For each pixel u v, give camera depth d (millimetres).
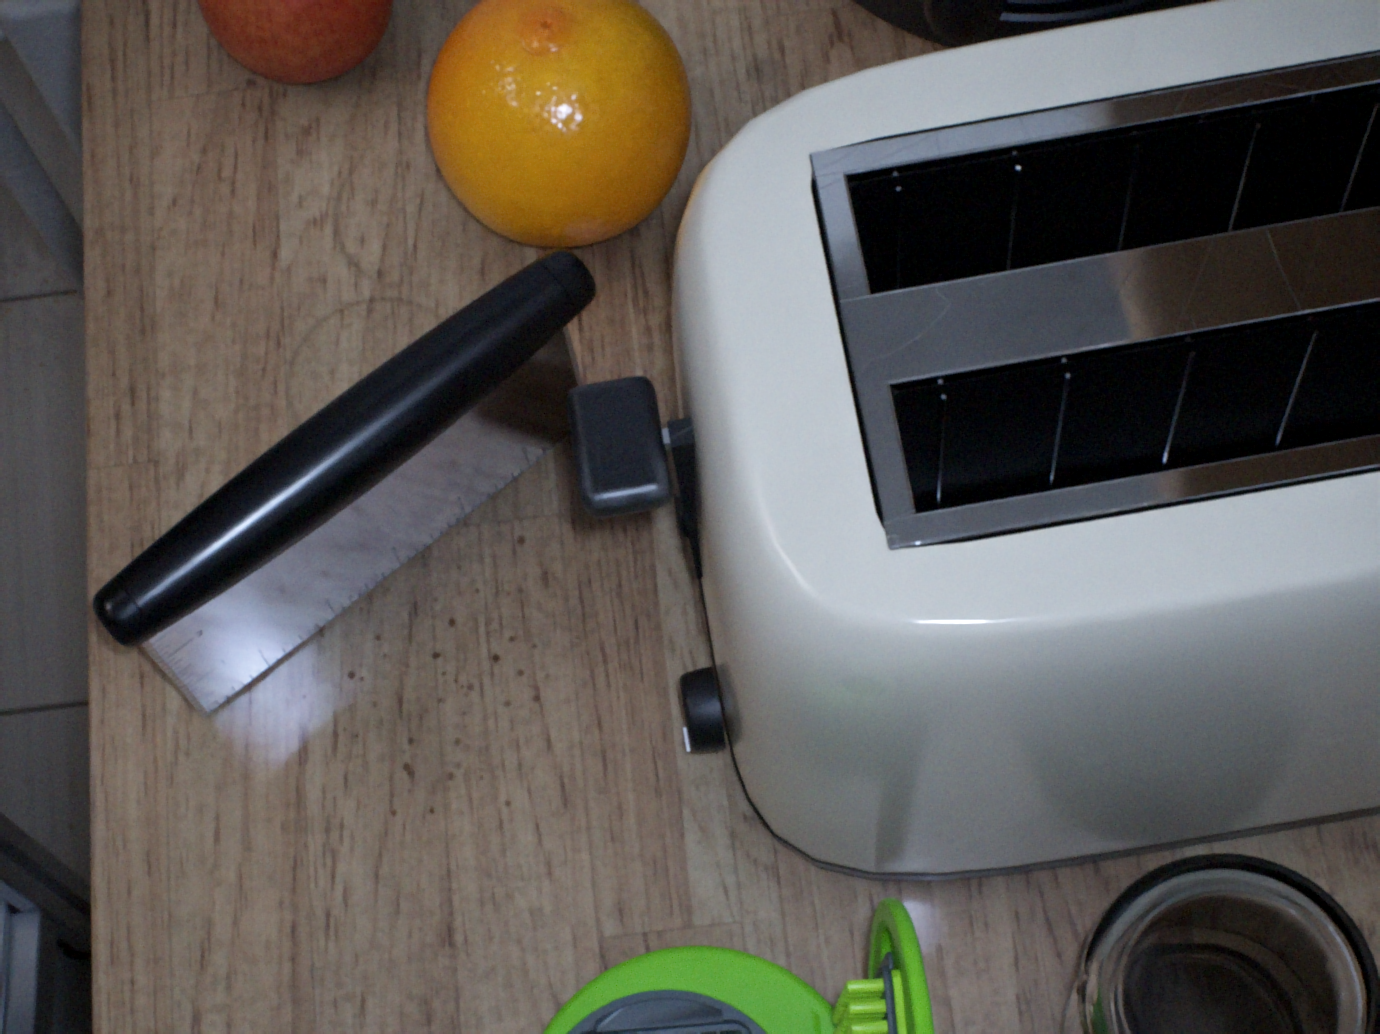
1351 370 583
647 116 730
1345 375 585
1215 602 530
